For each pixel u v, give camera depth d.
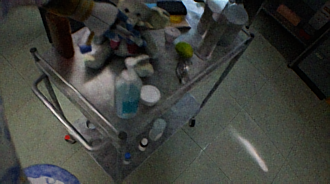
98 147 0.630
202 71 0.612
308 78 1.757
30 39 1.608
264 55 1.817
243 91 1.678
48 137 1.461
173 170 1.493
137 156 1.238
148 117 0.615
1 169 0.220
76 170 1.439
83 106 0.605
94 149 0.628
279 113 1.685
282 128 1.657
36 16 1.668
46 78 0.733
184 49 0.619
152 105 0.623
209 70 0.668
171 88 0.639
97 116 0.603
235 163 1.545
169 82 0.643
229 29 0.598
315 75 1.643
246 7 1.915
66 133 1.477
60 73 0.620
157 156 1.501
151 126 1.277
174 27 0.633
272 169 1.571
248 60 1.768
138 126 0.607
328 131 1.735
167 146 1.519
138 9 0.480
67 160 1.445
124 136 0.542
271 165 1.576
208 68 0.618
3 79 1.516
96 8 0.366
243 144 1.580
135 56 0.616
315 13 1.547
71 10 0.346
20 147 1.432
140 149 1.224
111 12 0.377
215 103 1.621
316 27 1.596
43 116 1.485
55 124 1.482
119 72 0.635
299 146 1.648
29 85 1.521
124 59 0.646
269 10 1.595
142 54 0.607
